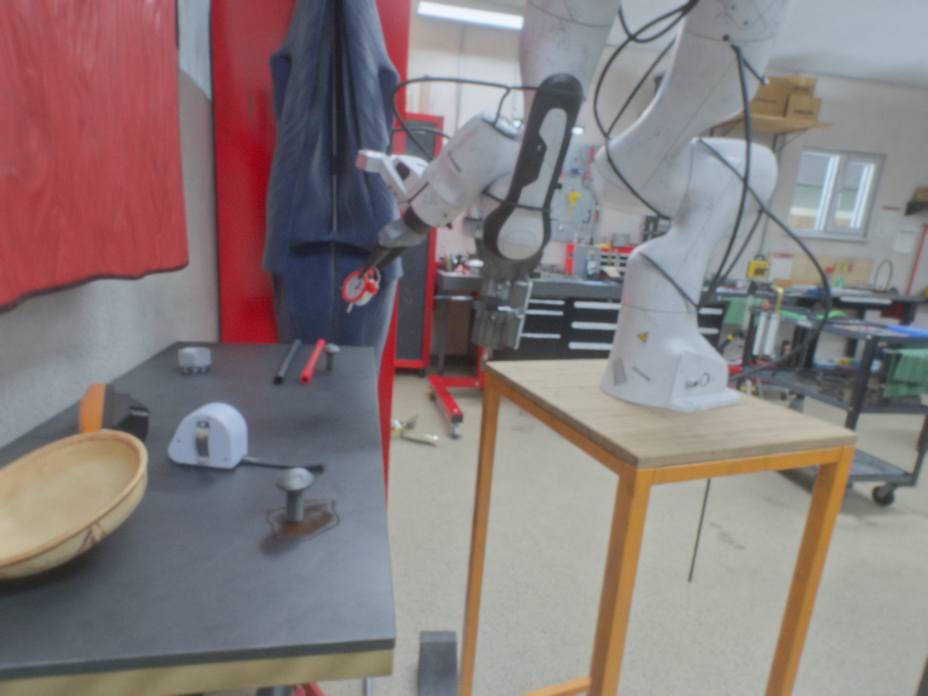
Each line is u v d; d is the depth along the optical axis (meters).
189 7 0.822
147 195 0.680
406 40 1.280
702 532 2.199
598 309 3.890
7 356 0.562
